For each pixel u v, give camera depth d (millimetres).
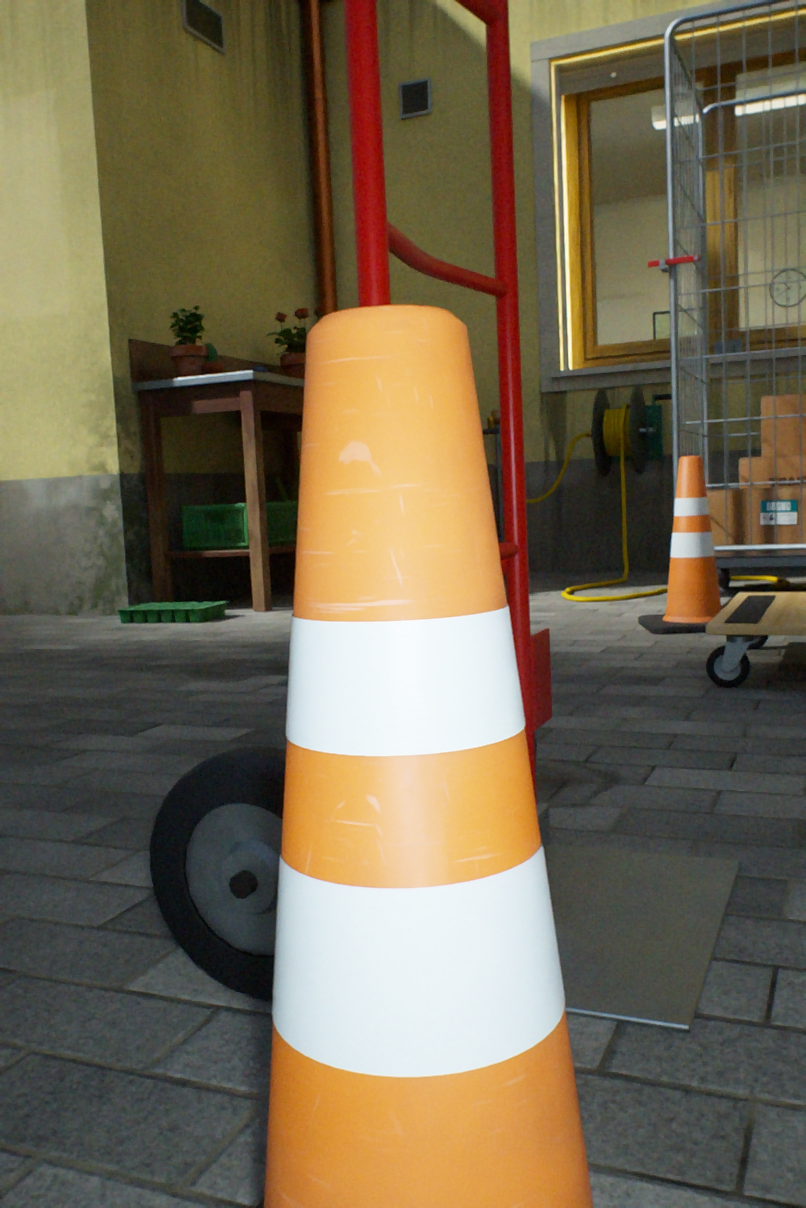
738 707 1845
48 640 3269
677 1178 604
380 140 789
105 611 3948
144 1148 656
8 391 4016
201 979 886
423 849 369
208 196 4398
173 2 4177
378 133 787
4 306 3979
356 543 372
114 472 3866
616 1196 592
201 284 4348
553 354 4885
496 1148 374
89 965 924
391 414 370
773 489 3246
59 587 4021
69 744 1801
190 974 897
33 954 952
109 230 3814
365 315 373
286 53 5004
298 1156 389
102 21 3783
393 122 5078
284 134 4983
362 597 371
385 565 369
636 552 4848
